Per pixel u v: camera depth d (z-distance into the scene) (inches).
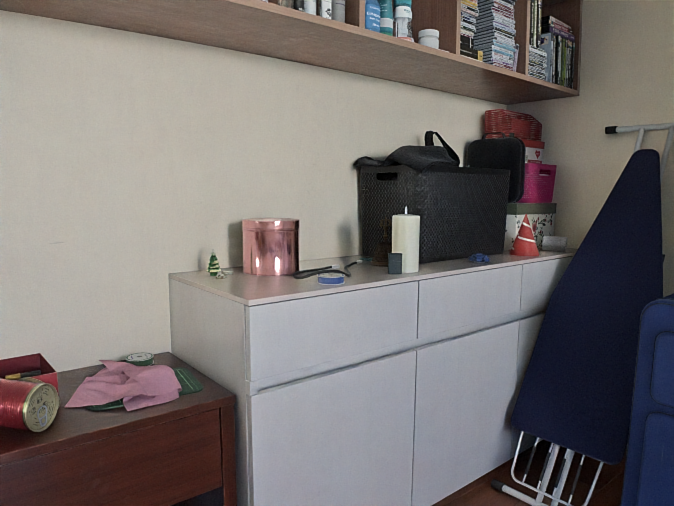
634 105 73.11
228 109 56.23
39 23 43.76
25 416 33.87
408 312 52.92
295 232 53.61
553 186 82.34
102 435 36.22
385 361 51.48
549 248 77.11
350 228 69.22
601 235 67.80
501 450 67.63
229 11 43.49
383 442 52.54
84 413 38.67
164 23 46.48
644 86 71.81
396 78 69.64
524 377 66.98
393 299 51.30
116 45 48.11
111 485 37.18
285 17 45.10
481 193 67.49
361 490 51.21
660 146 70.88
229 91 56.07
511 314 68.65
